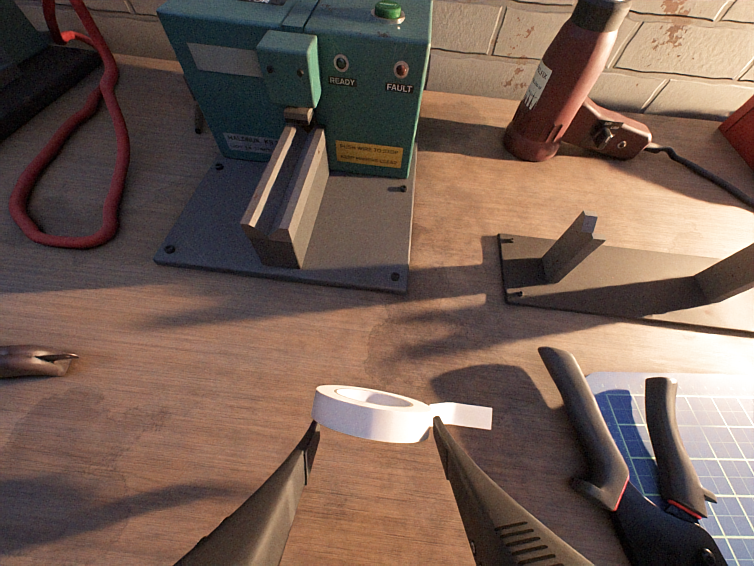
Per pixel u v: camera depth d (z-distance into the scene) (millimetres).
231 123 367
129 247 343
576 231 299
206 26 284
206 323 300
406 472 244
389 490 237
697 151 499
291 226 275
